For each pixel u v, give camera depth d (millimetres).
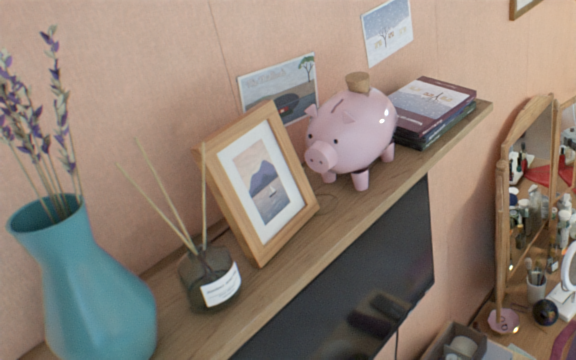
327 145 764
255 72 771
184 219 727
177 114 680
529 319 1807
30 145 465
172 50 654
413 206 1051
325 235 743
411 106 983
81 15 557
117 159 627
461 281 1672
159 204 688
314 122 783
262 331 751
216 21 698
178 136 689
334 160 768
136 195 658
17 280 564
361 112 792
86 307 502
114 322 518
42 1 524
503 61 1553
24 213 487
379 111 815
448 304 1623
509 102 1670
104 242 637
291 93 842
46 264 481
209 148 625
